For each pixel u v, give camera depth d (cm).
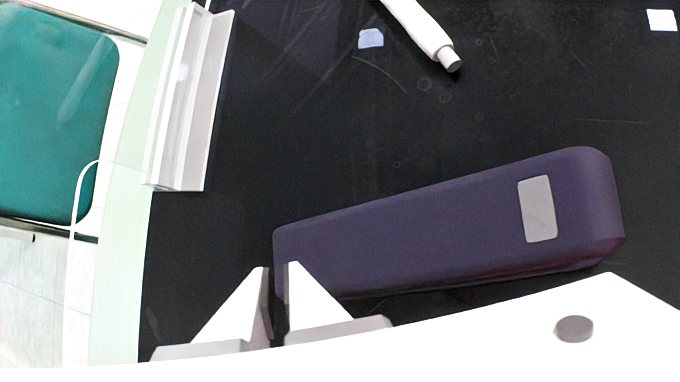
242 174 31.7
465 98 25.7
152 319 33.3
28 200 66.7
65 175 72.0
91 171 76.4
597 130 22.0
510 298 22.6
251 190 31.1
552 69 23.6
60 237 72.5
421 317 24.5
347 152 28.4
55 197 70.5
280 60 32.2
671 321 5.5
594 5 22.9
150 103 39.2
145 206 36.9
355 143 28.3
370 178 27.4
